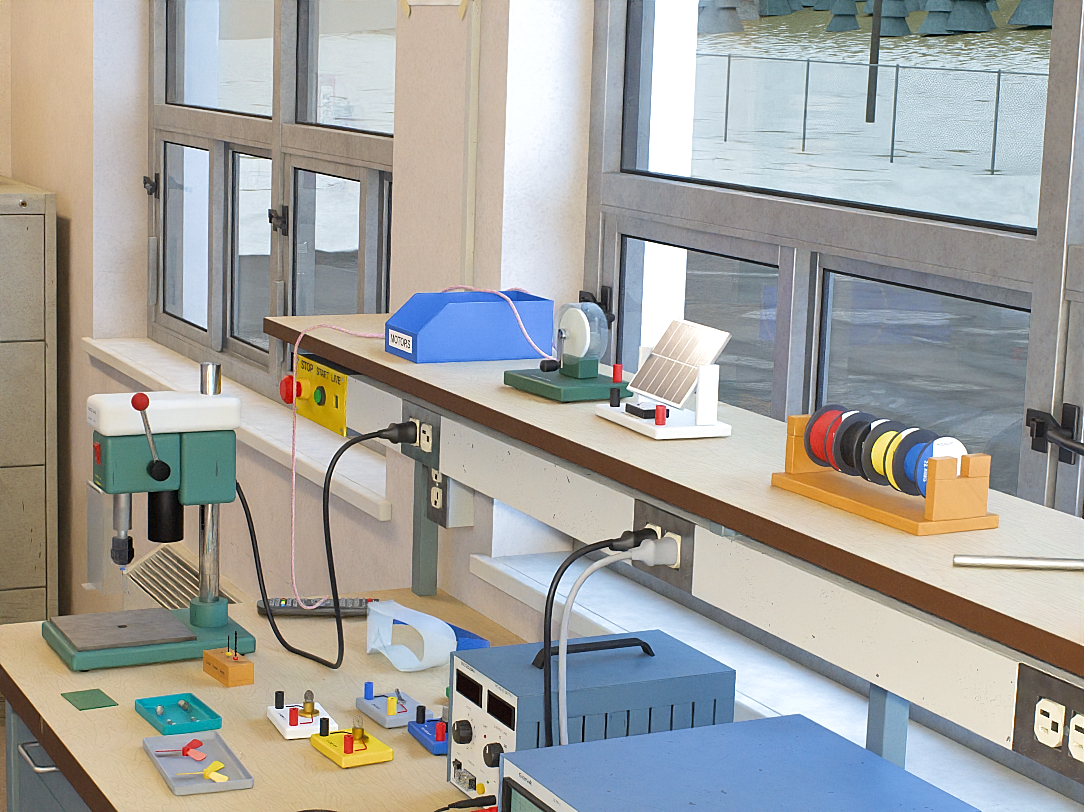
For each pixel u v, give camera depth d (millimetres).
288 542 3792
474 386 2480
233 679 2674
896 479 1847
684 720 2262
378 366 2628
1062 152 2076
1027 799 2108
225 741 2472
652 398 2250
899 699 2094
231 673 2671
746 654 2579
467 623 3005
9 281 5026
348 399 2812
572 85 2946
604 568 2974
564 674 2023
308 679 2720
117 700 2606
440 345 2645
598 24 2929
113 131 4887
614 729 2224
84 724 2512
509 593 2920
